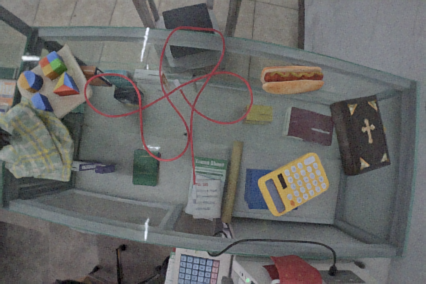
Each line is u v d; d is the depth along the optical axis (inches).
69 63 14.33
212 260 17.12
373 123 13.31
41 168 12.65
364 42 23.79
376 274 16.12
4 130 10.61
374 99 13.37
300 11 46.35
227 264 17.00
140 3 20.18
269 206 14.03
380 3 20.94
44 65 13.18
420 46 16.05
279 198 14.18
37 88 13.61
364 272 13.13
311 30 40.57
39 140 12.02
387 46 19.84
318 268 13.83
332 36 32.05
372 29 22.23
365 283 11.65
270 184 14.20
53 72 13.42
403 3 18.04
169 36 14.67
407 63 17.26
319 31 36.90
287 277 10.93
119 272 39.18
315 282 10.70
